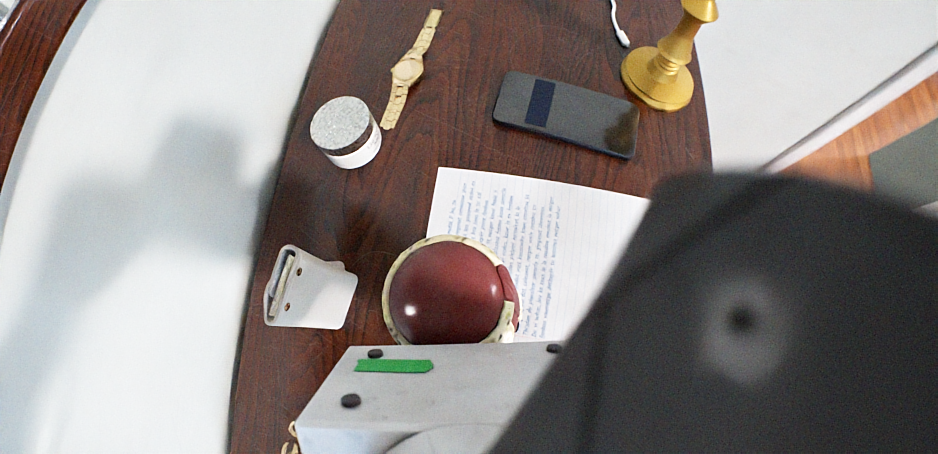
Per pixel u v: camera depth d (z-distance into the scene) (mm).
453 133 339
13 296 138
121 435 230
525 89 321
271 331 355
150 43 189
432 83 349
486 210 326
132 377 242
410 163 344
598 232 306
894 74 264
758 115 581
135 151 211
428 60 353
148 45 188
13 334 140
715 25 420
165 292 270
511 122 321
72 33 129
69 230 172
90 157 175
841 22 262
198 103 257
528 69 332
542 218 317
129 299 233
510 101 323
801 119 518
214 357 347
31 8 87
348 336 339
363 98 362
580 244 308
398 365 123
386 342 332
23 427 145
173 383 290
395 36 364
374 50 367
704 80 562
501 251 321
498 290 151
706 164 290
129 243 225
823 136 511
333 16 421
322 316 292
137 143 210
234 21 261
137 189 222
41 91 126
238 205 347
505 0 345
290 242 360
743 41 421
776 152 667
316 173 362
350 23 379
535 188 320
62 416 176
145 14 174
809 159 962
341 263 327
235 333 379
